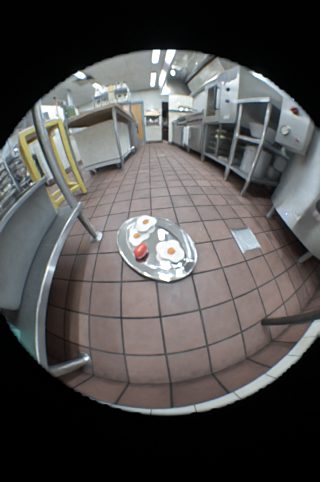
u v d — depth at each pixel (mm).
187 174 1125
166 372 176
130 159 1762
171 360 211
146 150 2450
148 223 579
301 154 200
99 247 516
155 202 757
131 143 1923
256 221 639
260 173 695
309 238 268
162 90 1473
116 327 285
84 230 595
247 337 229
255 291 351
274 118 338
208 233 572
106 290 378
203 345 243
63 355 136
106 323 290
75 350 177
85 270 427
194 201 766
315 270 312
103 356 195
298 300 250
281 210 443
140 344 251
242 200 809
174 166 1328
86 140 879
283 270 386
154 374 169
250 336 228
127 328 288
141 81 1328
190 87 1404
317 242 223
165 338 270
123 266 454
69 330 231
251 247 504
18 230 138
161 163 1438
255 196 885
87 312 305
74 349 179
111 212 700
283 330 187
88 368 136
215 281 405
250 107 379
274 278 370
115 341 247
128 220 608
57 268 413
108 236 564
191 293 380
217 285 393
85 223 448
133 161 1621
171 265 458
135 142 2000
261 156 582
